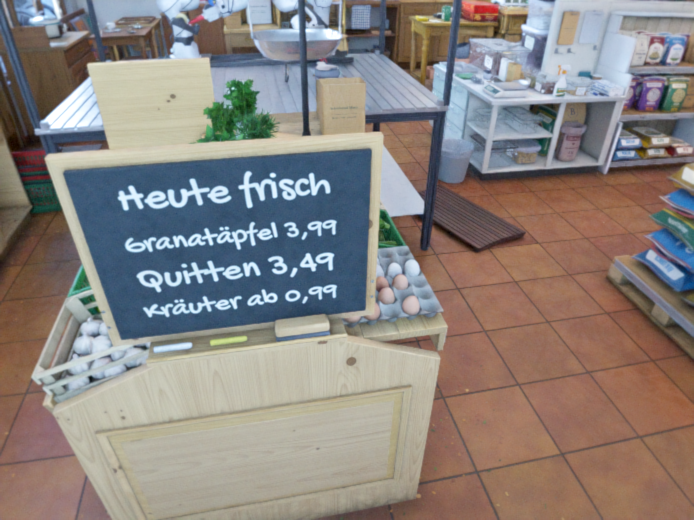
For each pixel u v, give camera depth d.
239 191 0.809
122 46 6.163
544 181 3.625
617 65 3.477
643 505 1.528
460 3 2.056
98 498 1.532
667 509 1.515
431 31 5.272
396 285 1.224
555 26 3.462
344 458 1.323
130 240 0.818
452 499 1.551
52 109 4.117
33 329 2.195
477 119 3.699
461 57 5.537
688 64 3.582
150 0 5.938
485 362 2.063
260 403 1.136
